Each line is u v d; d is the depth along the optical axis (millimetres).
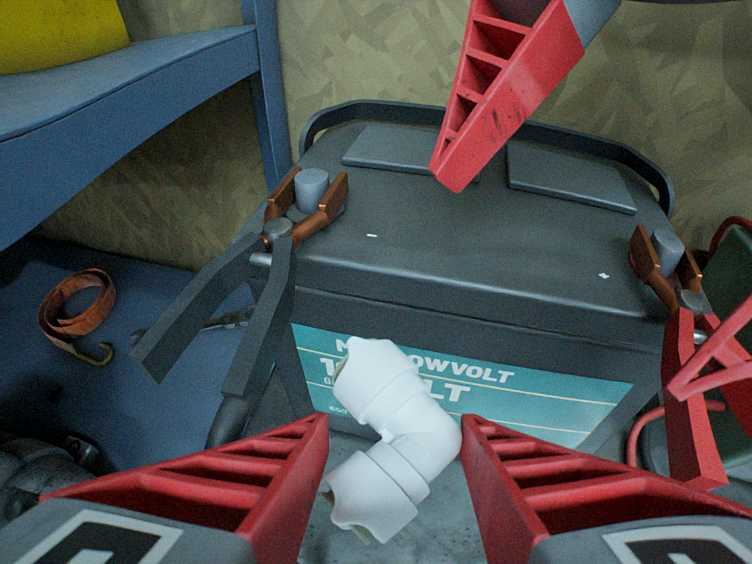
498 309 162
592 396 191
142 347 111
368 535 85
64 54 233
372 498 85
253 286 195
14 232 123
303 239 163
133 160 437
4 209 118
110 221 538
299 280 180
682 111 248
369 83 316
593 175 218
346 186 191
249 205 448
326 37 292
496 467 70
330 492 92
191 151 409
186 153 413
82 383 403
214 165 417
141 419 378
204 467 73
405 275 163
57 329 437
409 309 179
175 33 307
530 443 83
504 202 201
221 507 59
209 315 138
